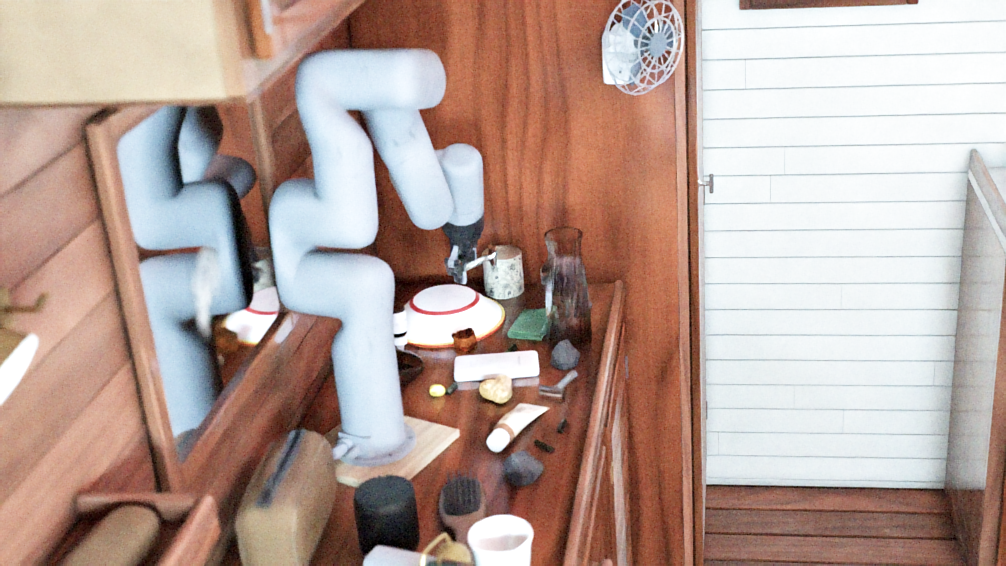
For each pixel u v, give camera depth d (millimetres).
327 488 1814
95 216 1438
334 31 2315
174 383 1615
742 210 3120
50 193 1342
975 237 2920
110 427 1472
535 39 2363
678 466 2692
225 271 1780
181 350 1636
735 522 3284
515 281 2495
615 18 2329
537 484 1906
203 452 1677
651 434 2669
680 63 2347
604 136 2421
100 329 1449
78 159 1401
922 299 3154
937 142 2991
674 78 2361
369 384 1915
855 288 3165
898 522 3241
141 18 1171
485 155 2467
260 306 1913
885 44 2916
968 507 3016
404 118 1985
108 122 1423
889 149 3013
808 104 2994
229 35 1167
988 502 2832
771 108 3009
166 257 1593
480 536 1638
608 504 2235
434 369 2256
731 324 3247
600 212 2484
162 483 1585
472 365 2225
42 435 1325
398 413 1968
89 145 1412
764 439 3368
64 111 1372
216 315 1748
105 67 1195
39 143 1322
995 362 2706
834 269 3152
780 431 3353
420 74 1819
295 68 2105
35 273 1313
